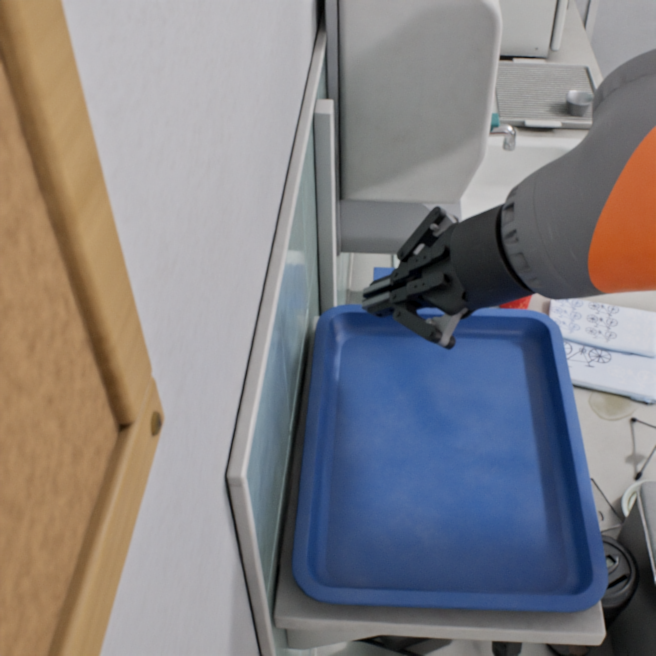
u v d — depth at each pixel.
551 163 0.567
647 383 1.258
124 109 0.244
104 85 0.225
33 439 0.164
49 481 0.172
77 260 0.177
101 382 0.203
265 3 0.492
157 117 0.278
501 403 0.699
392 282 0.713
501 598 0.549
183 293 0.326
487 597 0.550
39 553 0.168
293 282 0.624
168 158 0.295
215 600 0.416
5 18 0.138
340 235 0.989
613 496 1.123
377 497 0.633
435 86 0.829
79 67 0.207
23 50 0.143
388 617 0.565
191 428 0.349
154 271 0.284
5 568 0.152
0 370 0.148
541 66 2.013
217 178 0.380
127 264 0.254
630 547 0.906
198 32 0.330
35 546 0.166
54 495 0.175
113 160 0.236
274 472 0.555
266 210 0.535
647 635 0.830
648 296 1.418
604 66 2.690
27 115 0.152
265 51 0.501
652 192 0.478
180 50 0.304
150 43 0.266
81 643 0.180
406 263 0.700
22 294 0.156
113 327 0.196
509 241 0.578
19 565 0.159
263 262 0.532
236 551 0.473
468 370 0.728
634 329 1.338
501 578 0.581
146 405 0.227
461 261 0.617
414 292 0.673
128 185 0.251
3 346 0.149
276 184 0.576
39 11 0.145
